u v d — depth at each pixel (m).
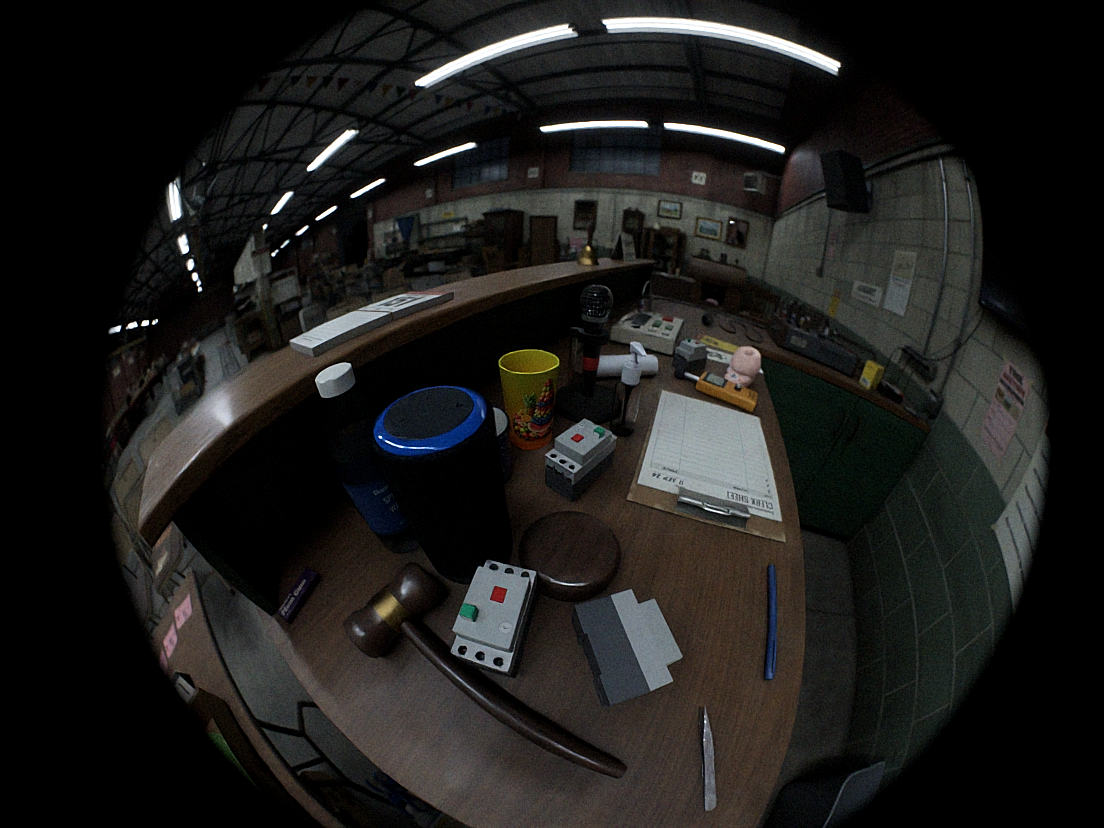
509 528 0.278
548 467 0.359
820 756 0.323
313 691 0.122
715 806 0.074
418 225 8.065
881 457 0.888
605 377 0.621
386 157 6.448
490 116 4.993
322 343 0.216
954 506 0.425
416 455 0.160
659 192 5.266
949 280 0.408
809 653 0.772
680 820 0.069
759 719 0.143
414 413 0.192
